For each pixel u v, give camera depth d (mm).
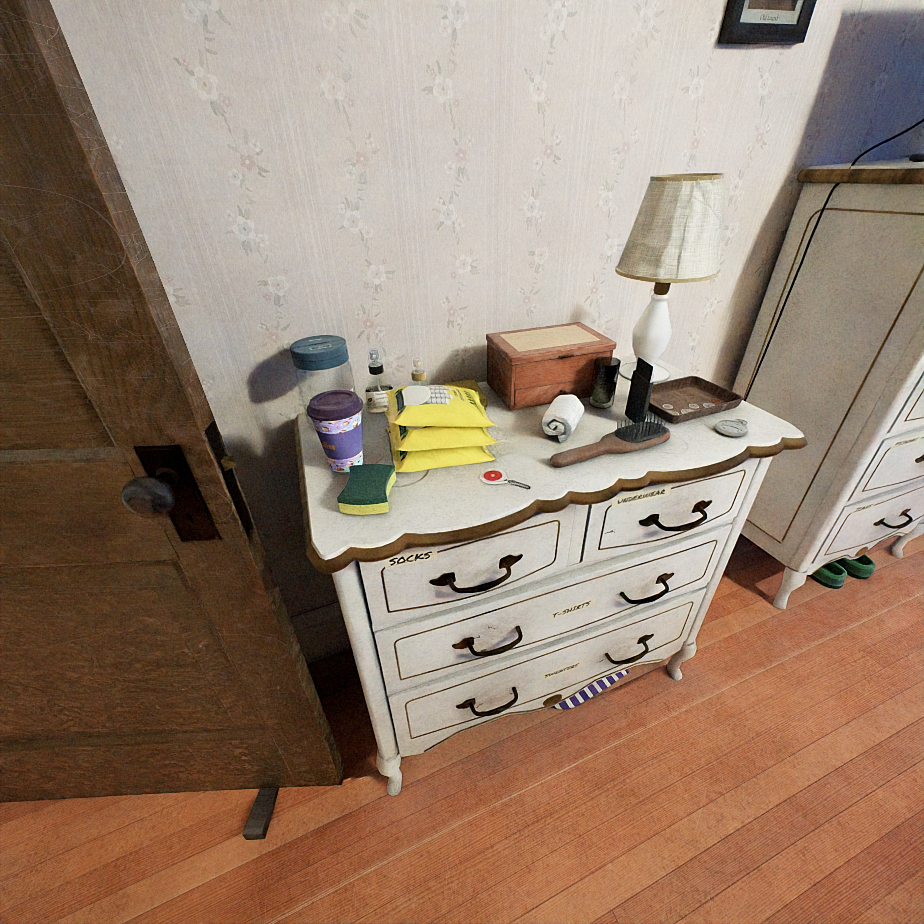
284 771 1000
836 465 1166
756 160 1043
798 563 1319
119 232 410
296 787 1054
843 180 999
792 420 1241
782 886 896
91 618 707
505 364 859
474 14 718
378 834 977
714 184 770
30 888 933
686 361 1290
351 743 1127
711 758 1078
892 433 1094
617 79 844
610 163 918
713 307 1224
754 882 901
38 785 1006
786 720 1145
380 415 890
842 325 1082
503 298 978
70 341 463
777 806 1000
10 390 494
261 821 981
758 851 939
